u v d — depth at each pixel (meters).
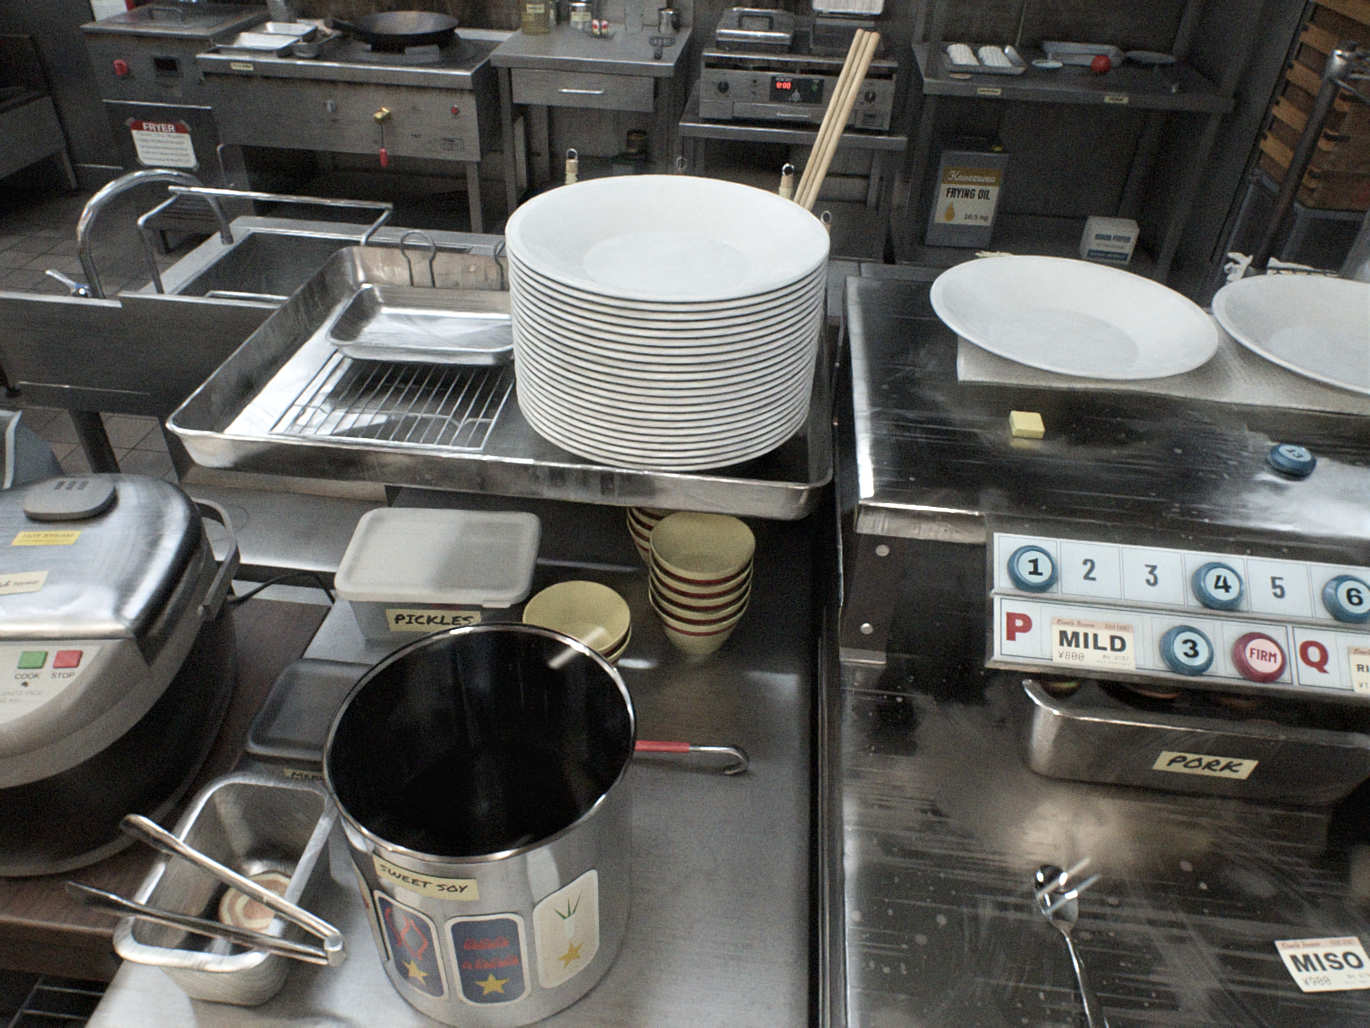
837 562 1.002
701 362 0.795
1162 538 0.774
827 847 0.860
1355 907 0.708
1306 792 0.760
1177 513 0.799
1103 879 0.719
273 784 0.856
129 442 2.735
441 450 0.929
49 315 1.351
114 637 0.860
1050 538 0.772
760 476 0.913
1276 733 0.706
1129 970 0.664
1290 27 2.802
